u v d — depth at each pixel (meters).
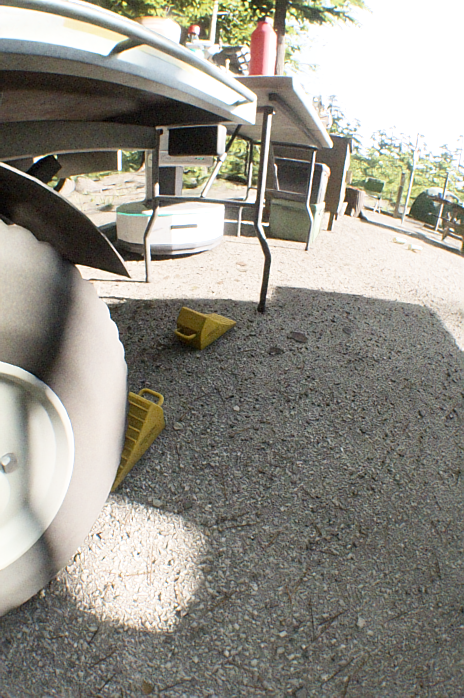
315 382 0.680
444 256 2.536
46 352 0.209
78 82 0.212
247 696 0.145
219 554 0.336
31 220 0.240
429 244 3.088
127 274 0.270
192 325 0.737
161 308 0.944
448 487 0.408
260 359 0.745
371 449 0.508
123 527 0.355
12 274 0.155
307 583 0.296
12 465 0.208
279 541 0.358
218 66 0.731
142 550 0.330
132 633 0.216
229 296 1.051
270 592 0.287
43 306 0.191
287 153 2.173
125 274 0.274
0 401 0.201
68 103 0.287
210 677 0.171
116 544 0.330
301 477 0.460
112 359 0.295
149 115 0.428
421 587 0.253
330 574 0.305
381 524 0.368
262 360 0.742
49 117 0.339
